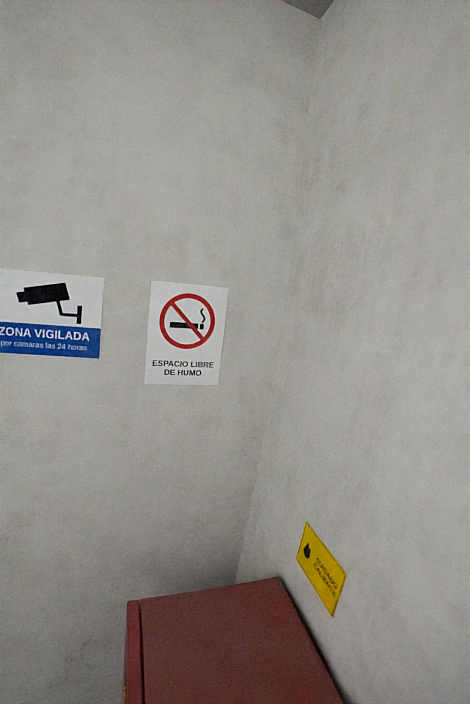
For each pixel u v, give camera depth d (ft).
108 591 2.286
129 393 2.019
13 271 1.678
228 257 2.020
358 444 1.405
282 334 2.197
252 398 2.274
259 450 2.385
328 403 1.652
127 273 1.869
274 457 2.168
